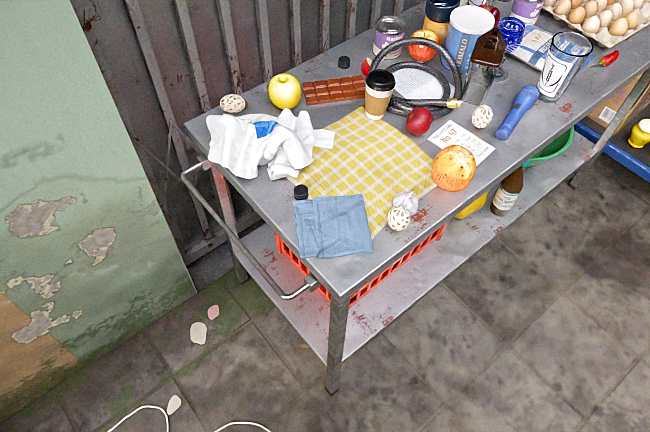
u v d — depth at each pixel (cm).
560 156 183.1
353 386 156.1
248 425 148.9
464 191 104.7
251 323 167.6
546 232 190.3
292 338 164.8
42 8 81.5
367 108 114.0
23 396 146.8
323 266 94.0
